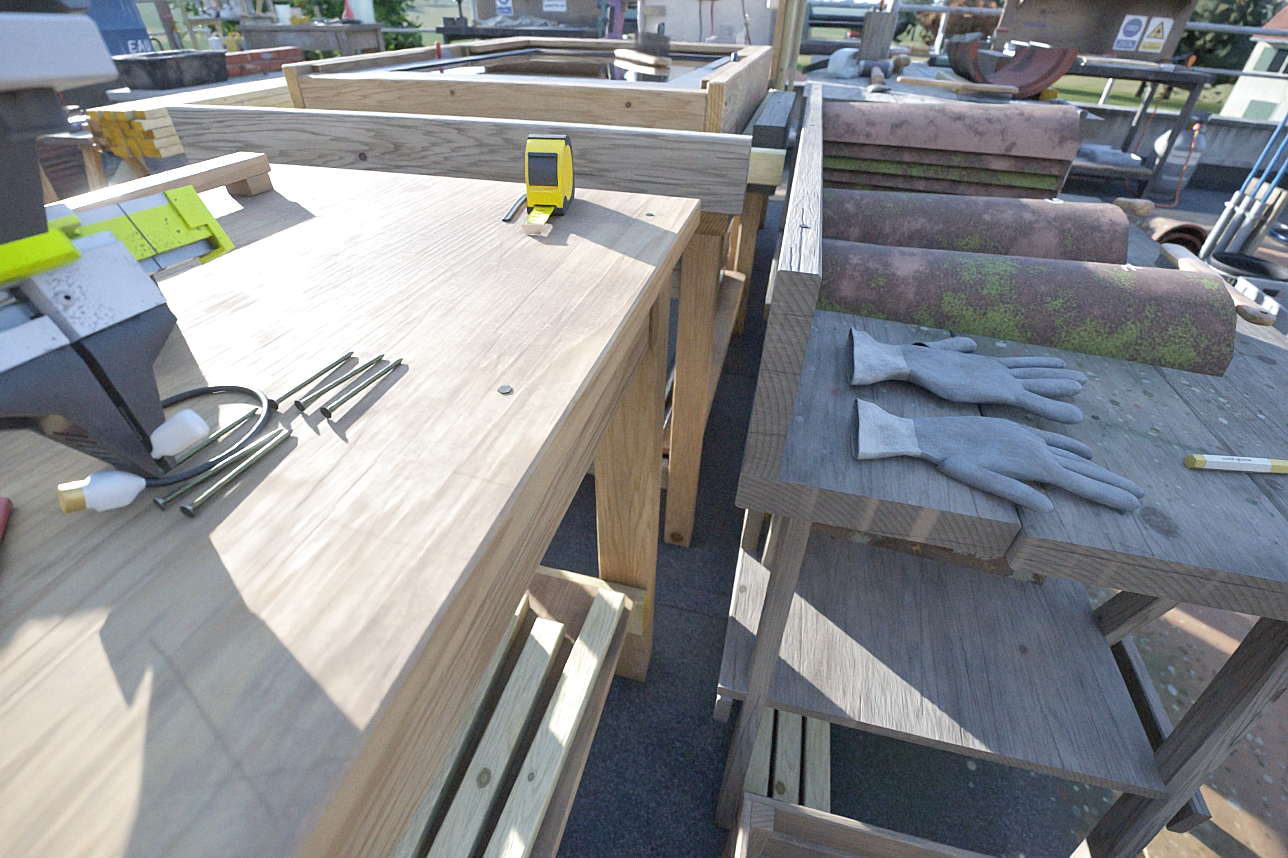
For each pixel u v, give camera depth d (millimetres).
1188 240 2667
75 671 173
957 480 444
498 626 307
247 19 4946
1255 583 375
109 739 157
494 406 292
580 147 720
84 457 254
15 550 210
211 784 149
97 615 189
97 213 224
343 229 506
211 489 233
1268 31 3773
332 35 4674
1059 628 799
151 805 144
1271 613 386
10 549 210
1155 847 832
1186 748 613
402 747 227
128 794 146
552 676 736
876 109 1039
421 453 261
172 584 200
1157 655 1092
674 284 941
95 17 4181
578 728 684
